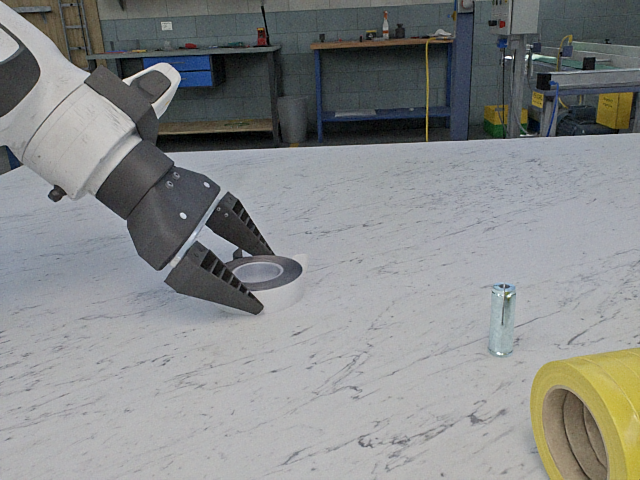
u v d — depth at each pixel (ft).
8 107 1.219
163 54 17.154
